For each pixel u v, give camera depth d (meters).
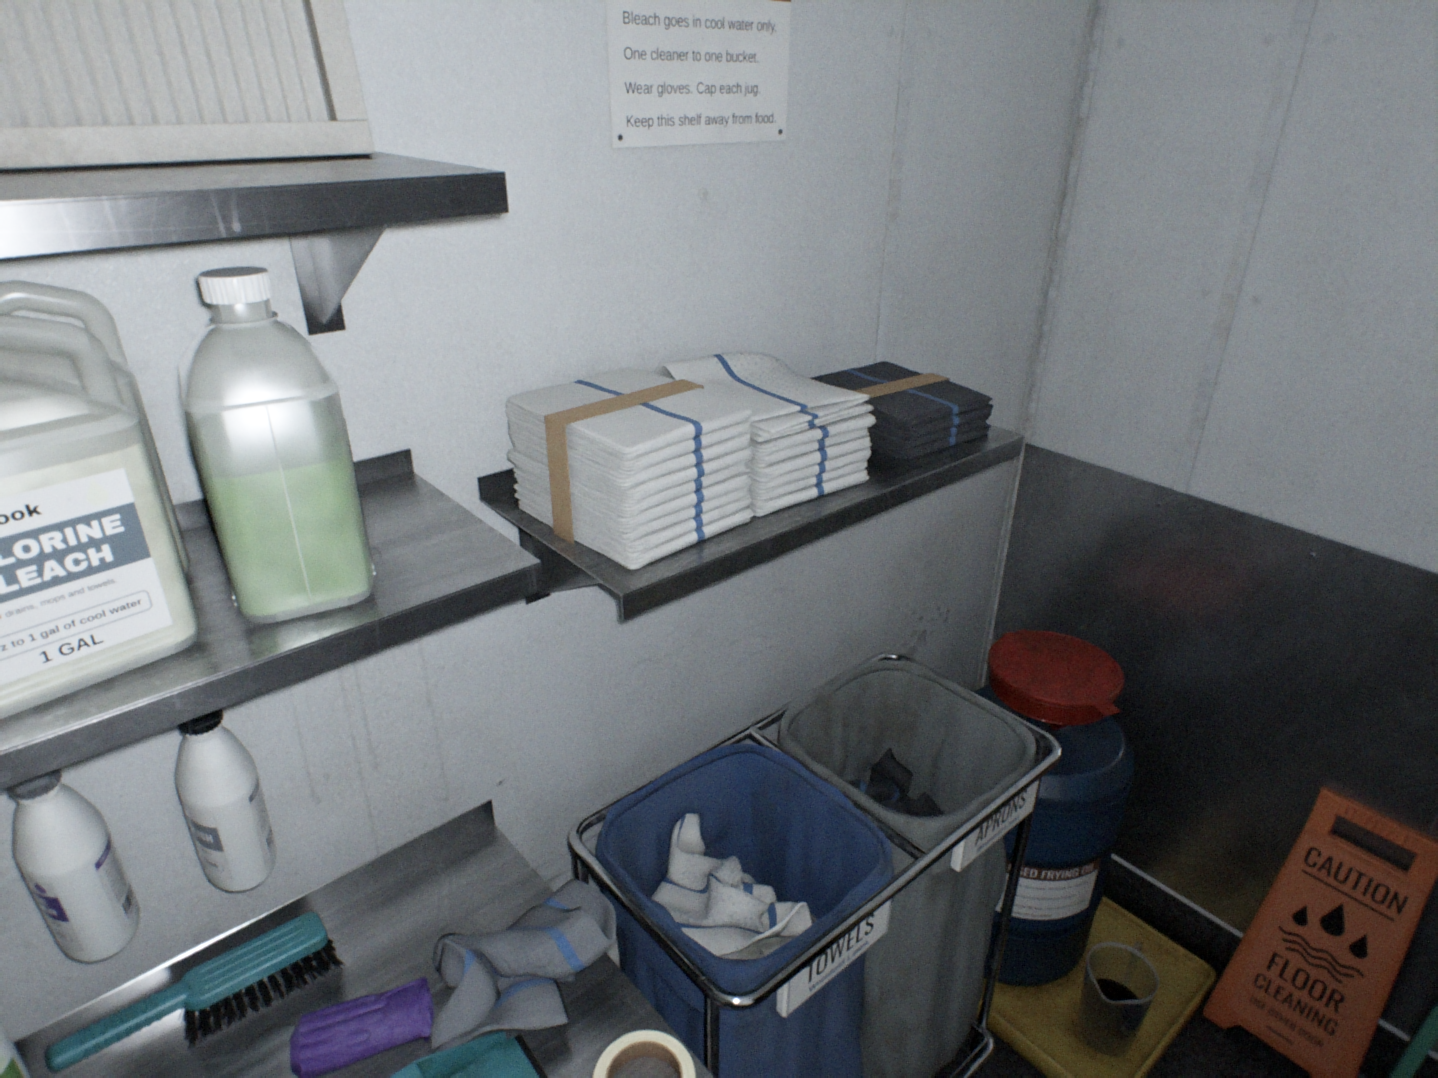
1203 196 1.626
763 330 1.403
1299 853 1.796
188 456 0.930
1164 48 1.604
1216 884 2.007
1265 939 1.867
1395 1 1.352
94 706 0.687
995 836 1.420
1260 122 1.527
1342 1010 1.778
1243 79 1.527
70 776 0.964
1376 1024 1.739
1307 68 1.456
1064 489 2.008
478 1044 0.947
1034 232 1.796
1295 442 1.629
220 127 0.755
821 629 1.794
